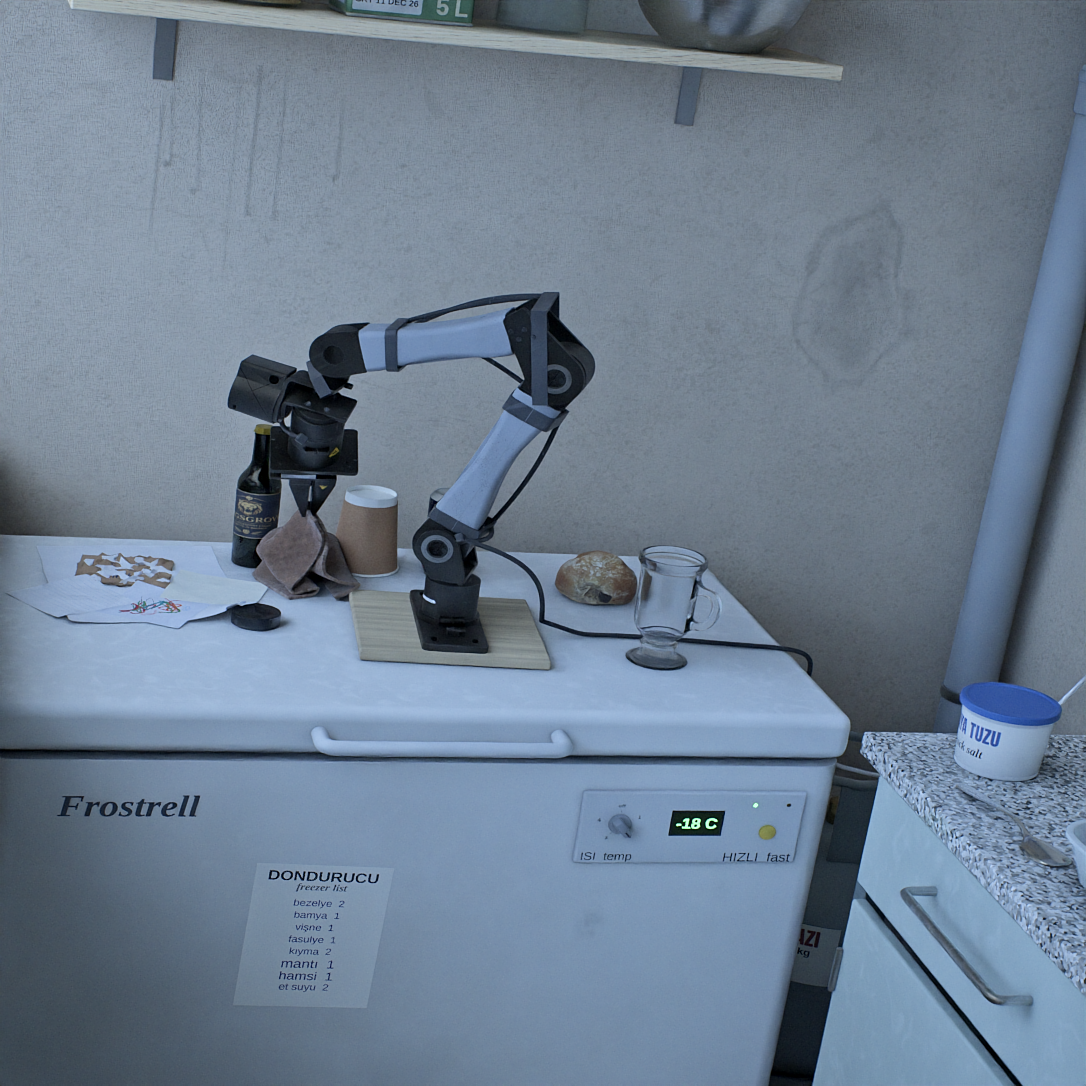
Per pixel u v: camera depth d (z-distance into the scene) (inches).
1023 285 118.21
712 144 111.27
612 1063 100.64
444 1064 98.62
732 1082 102.60
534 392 94.10
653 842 96.13
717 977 100.04
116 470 111.14
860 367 118.00
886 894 91.50
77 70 103.05
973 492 122.56
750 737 95.09
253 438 112.07
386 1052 97.67
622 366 114.96
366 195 108.40
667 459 117.64
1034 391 116.88
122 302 107.83
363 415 112.88
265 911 93.44
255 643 96.61
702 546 120.17
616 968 98.62
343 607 102.44
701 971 99.71
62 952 92.09
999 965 81.57
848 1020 94.76
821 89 111.40
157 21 102.82
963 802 87.29
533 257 111.54
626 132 110.04
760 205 113.13
